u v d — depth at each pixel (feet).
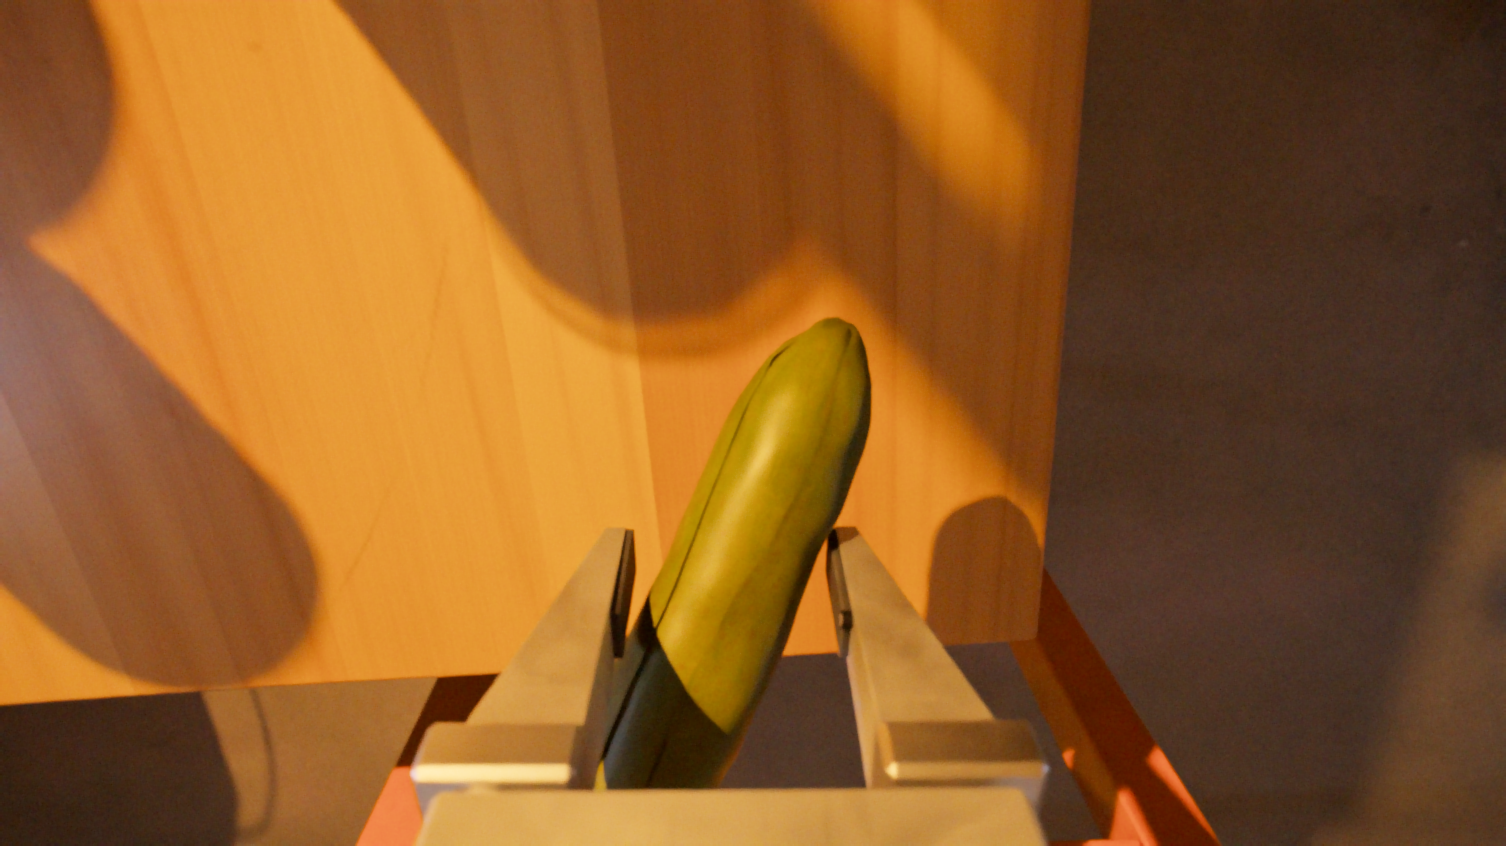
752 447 0.617
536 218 0.842
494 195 0.833
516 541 0.986
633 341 0.893
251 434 0.929
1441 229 3.822
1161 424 4.182
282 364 0.898
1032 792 0.444
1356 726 4.956
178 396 0.911
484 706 0.489
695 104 0.802
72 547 0.982
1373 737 4.990
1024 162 0.826
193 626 1.028
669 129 0.811
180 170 0.820
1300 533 4.437
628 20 0.773
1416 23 3.490
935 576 1.012
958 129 0.814
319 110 0.800
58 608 1.015
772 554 0.609
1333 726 4.954
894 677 0.513
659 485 0.960
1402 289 3.928
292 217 0.838
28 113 0.799
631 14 0.771
